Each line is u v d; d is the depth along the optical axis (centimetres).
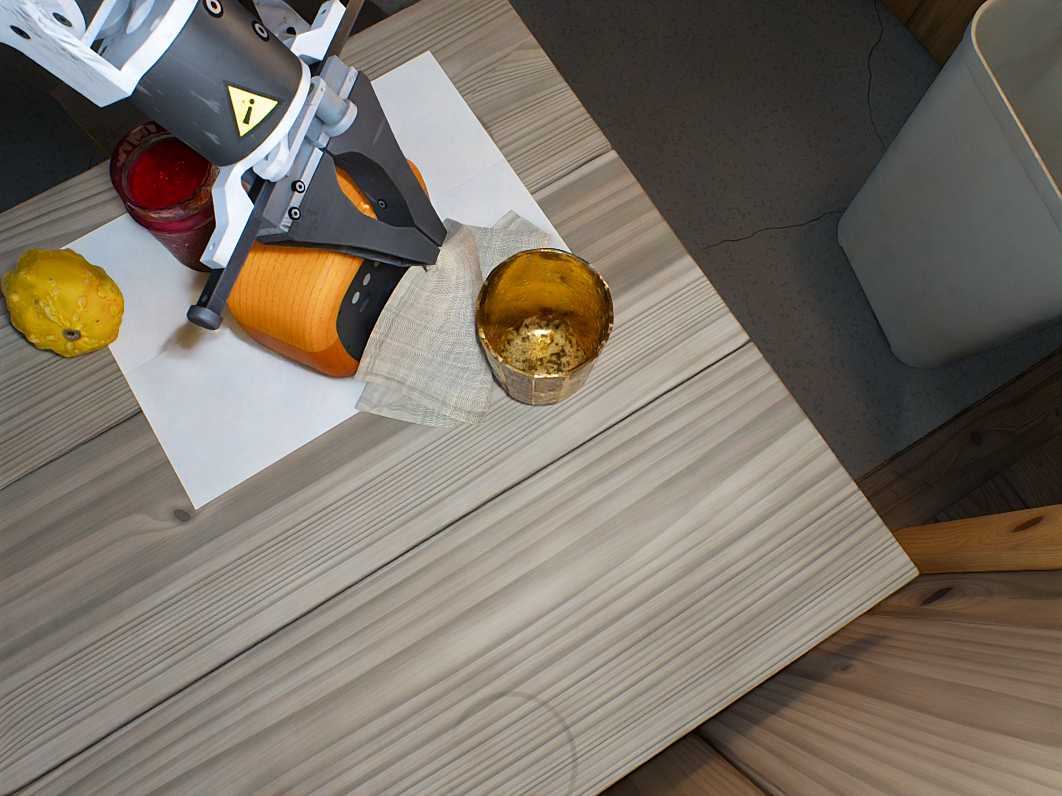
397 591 47.3
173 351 51.0
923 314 120.5
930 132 104.7
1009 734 29.6
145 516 48.5
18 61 148.9
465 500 48.7
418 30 57.1
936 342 120.8
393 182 35.9
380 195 37.2
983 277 104.2
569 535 48.2
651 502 48.7
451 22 57.3
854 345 135.0
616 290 52.1
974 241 103.5
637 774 52.4
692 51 149.4
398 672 46.2
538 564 47.7
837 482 49.0
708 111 146.3
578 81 147.9
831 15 151.4
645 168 143.4
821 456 49.4
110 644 46.6
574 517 48.4
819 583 47.4
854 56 149.1
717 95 147.1
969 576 50.3
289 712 45.7
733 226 140.5
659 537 48.1
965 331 113.3
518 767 44.9
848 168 143.3
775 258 139.0
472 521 48.4
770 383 50.5
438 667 46.3
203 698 45.9
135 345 51.1
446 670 46.2
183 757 45.1
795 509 48.5
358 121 34.2
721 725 50.8
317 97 31.2
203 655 46.5
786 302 136.9
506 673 46.2
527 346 50.7
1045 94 115.8
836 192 142.1
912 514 127.2
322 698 45.9
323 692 45.9
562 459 49.4
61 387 50.5
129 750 45.2
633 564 47.7
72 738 45.4
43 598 47.3
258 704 45.8
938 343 120.6
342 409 50.1
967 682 35.8
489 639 46.7
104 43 29.4
